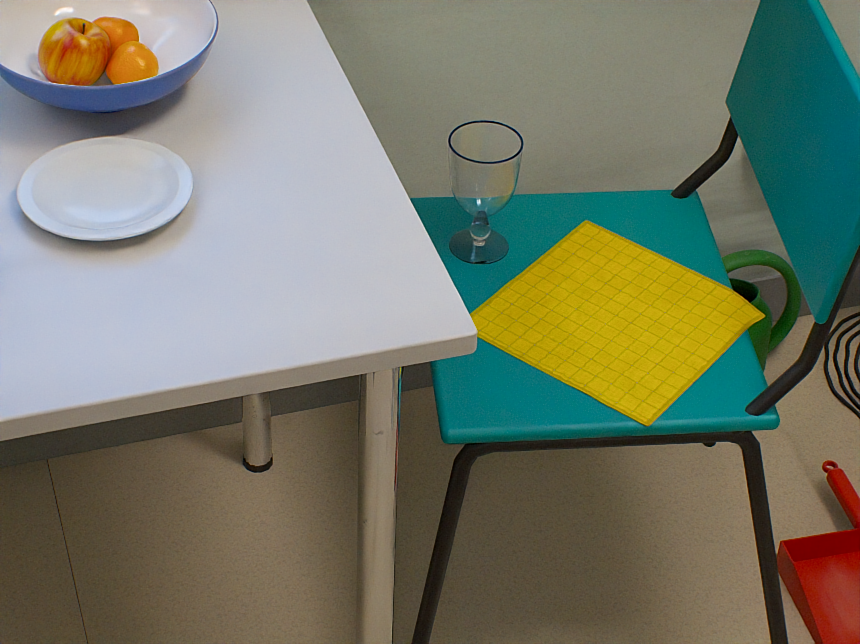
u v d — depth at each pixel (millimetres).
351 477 2476
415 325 1583
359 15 2193
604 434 1913
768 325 2596
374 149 1791
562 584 2338
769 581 2089
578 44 2323
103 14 1898
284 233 1679
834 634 2283
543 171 2441
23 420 1481
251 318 1583
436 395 1943
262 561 2351
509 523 2419
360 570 1828
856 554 2391
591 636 2272
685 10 2342
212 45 1800
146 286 1612
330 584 2325
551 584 2337
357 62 2235
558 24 2293
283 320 1582
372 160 1776
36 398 1494
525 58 2311
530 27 2283
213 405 2515
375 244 1671
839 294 1834
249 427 2424
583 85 2368
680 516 2440
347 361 1552
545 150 2418
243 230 1681
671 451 2537
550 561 2368
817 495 2479
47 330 1561
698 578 2354
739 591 2339
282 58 1916
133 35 1847
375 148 1792
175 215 1666
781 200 1961
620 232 2171
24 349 1541
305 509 2426
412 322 1586
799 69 1942
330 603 2300
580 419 1914
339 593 2313
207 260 1644
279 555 2360
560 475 2493
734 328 2037
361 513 1773
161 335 1561
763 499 2007
